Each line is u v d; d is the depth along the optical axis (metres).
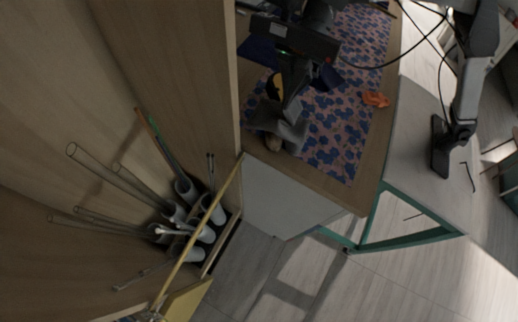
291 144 0.425
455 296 1.028
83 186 0.457
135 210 0.735
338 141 0.452
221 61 0.245
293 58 0.318
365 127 0.468
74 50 0.289
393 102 0.502
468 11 0.166
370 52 0.573
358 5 0.690
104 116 0.438
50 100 0.289
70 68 0.300
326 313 1.076
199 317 1.071
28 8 0.168
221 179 0.702
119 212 0.646
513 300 0.884
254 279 1.158
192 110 0.399
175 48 0.265
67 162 0.384
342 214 0.463
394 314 1.040
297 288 1.137
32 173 0.302
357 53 0.566
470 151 0.475
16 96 0.219
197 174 0.848
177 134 0.571
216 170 0.647
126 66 0.389
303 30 0.237
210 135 0.452
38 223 0.269
